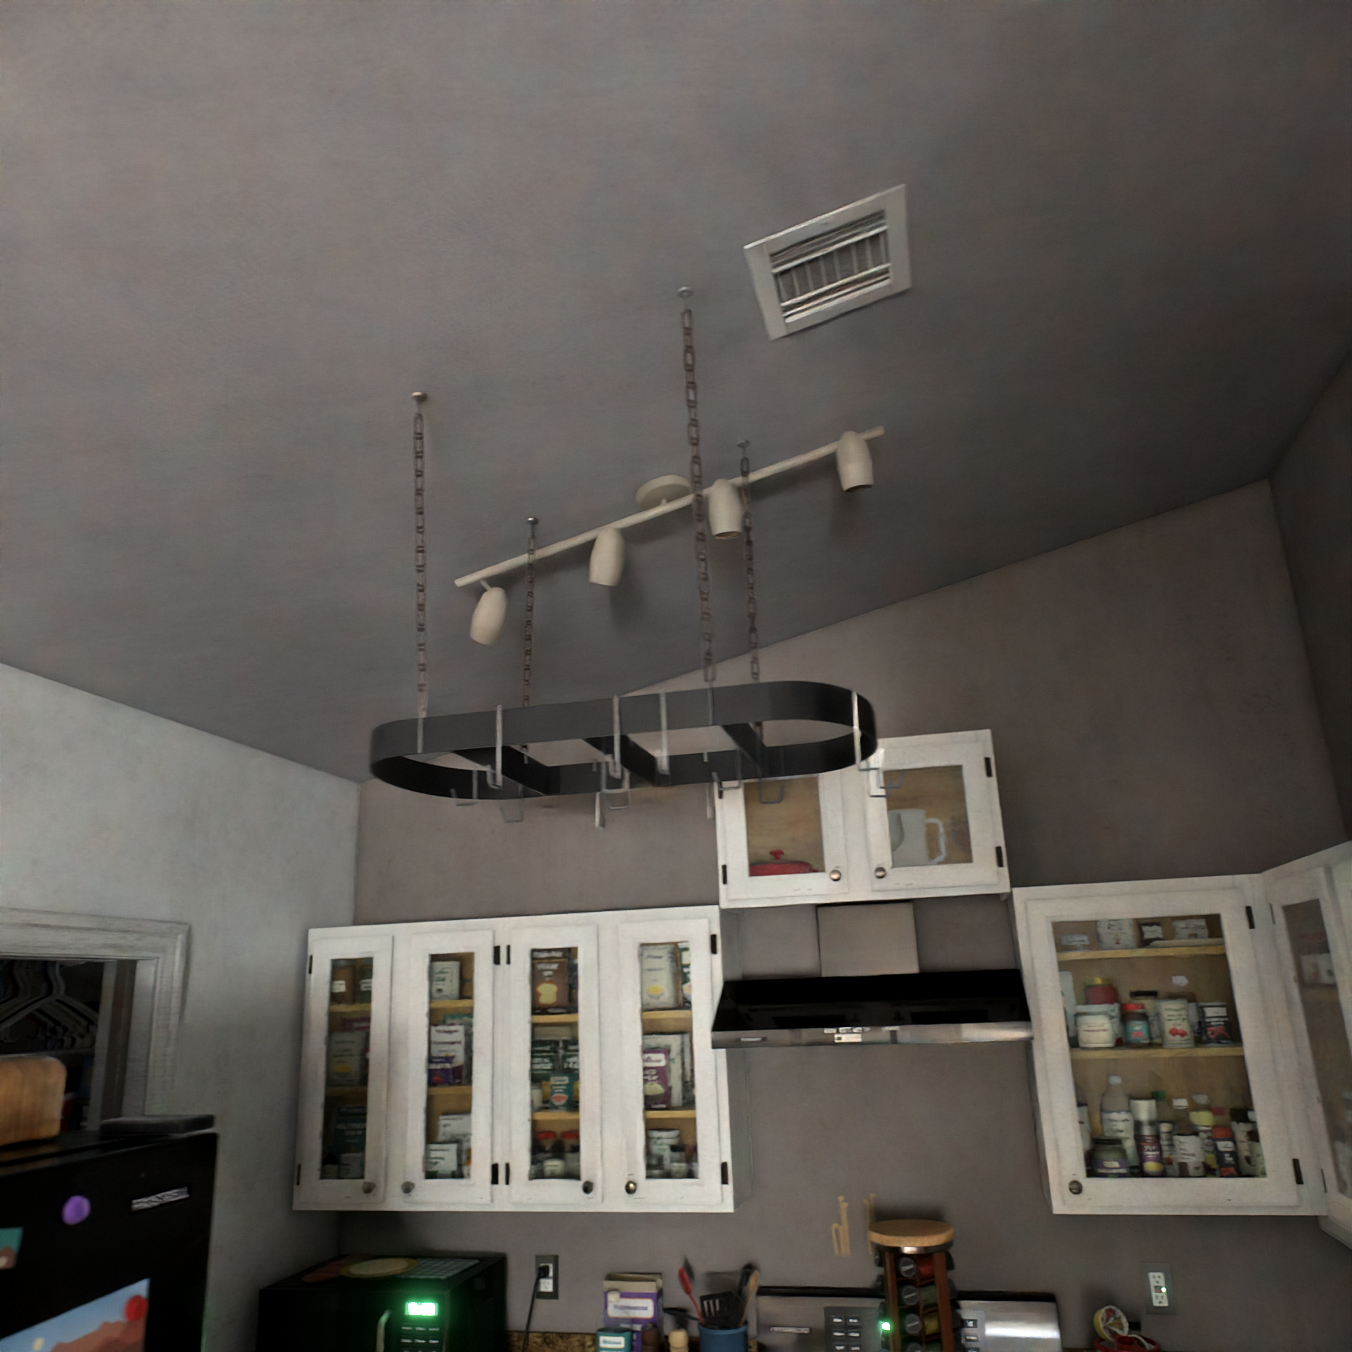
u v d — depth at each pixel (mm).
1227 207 1897
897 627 3329
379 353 1676
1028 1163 2850
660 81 1347
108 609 2171
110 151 1241
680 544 2573
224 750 2948
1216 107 1653
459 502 2141
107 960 2578
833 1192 2943
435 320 1641
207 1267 1521
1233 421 2744
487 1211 3148
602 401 1949
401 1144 2973
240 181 1323
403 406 1814
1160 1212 2506
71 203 1290
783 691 1559
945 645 3278
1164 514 3227
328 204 1389
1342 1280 2621
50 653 2274
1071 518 3072
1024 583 3271
